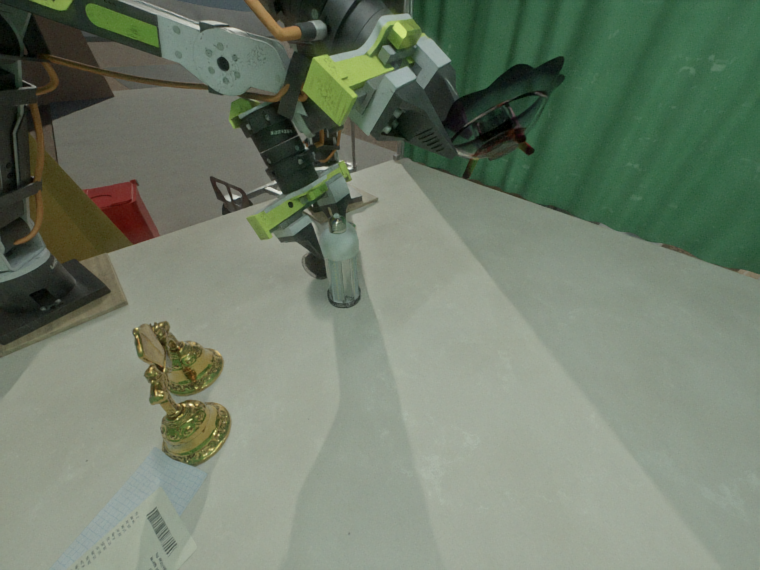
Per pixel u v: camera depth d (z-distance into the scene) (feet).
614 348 1.432
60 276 1.556
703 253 1.976
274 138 1.135
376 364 1.355
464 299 1.685
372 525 0.916
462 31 2.478
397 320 1.560
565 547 0.880
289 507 0.949
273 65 0.972
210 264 1.918
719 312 1.620
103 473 1.017
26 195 1.291
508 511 0.945
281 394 1.241
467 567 0.846
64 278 1.578
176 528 0.905
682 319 1.579
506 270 1.891
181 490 0.979
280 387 1.265
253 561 0.852
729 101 1.636
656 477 1.019
